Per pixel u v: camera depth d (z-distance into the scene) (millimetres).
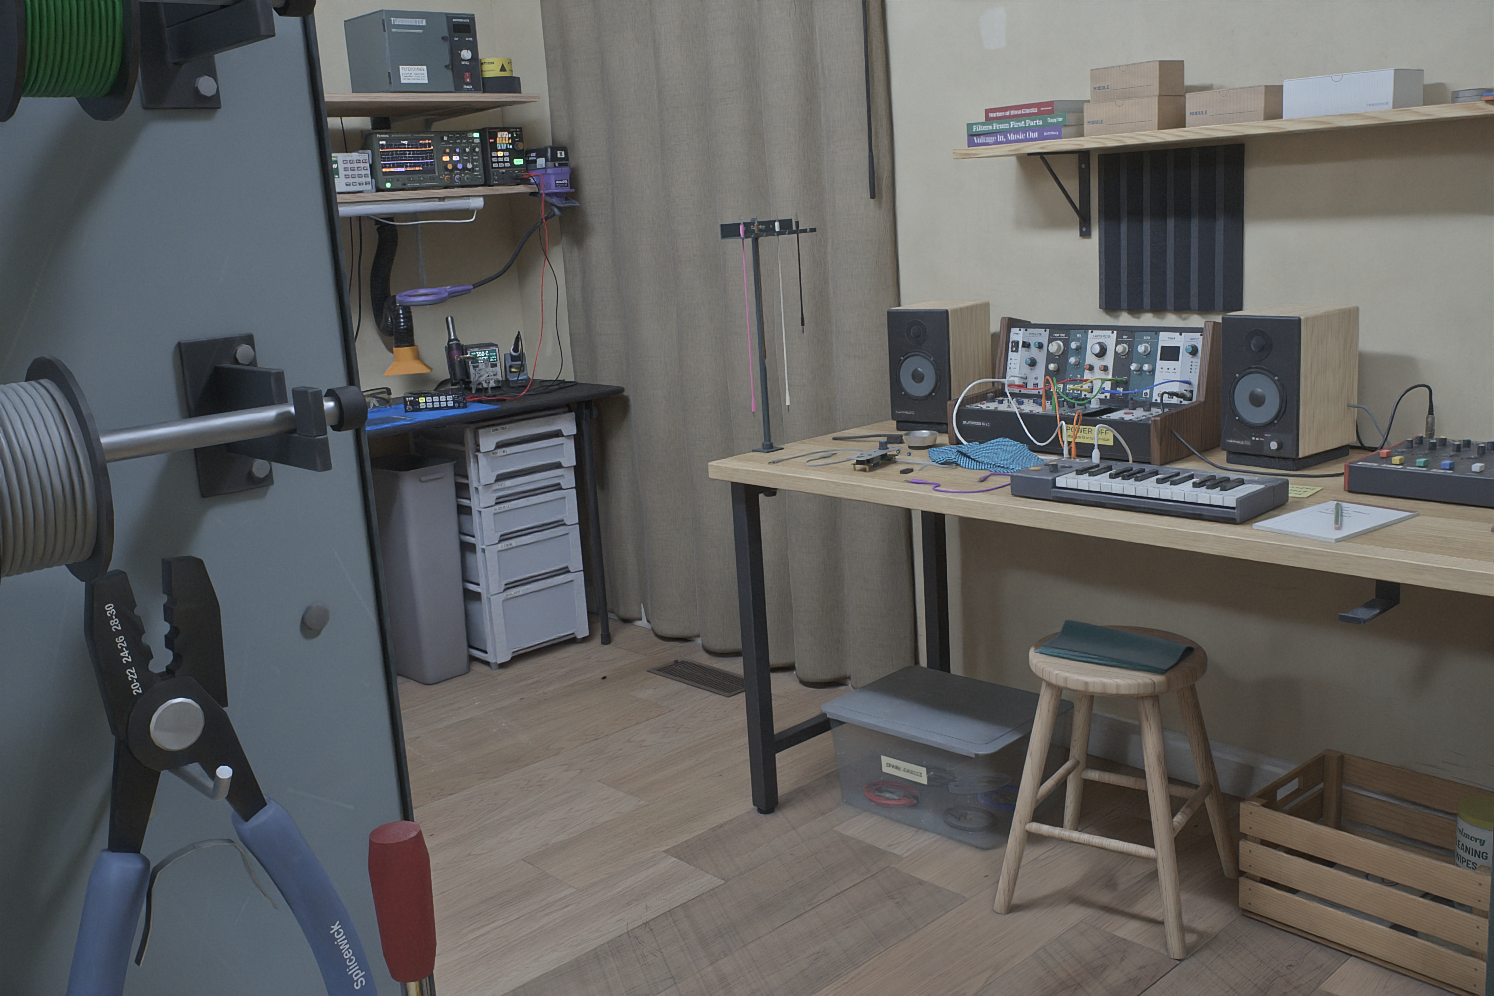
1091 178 2777
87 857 394
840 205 3166
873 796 2859
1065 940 2301
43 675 380
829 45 3095
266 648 424
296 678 431
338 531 436
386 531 3744
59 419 318
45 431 315
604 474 4148
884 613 3353
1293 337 2233
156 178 386
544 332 4279
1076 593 2997
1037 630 3094
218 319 402
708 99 3421
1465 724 2438
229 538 412
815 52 3204
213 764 377
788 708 3426
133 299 386
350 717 446
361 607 444
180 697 369
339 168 3446
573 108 3890
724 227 2638
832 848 2681
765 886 2550
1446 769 2478
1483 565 1701
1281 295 2535
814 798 2906
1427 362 2368
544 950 2378
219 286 402
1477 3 2207
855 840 2708
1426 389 2378
